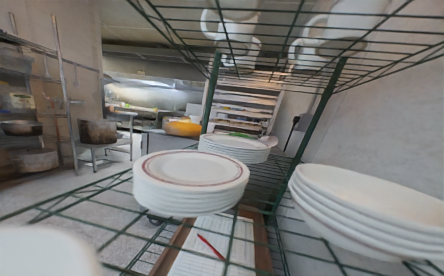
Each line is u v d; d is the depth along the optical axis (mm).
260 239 468
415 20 287
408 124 241
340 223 124
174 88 4661
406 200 165
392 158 250
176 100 4849
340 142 400
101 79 1894
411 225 98
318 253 354
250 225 526
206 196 143
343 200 119
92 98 1860
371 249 116
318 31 987
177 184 145
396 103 273
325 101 485
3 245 61
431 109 216
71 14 1452
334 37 229
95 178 1539
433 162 195
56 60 1447
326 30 242
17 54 1074
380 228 107
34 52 1299
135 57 3187
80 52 1608
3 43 1138
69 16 1443
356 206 113
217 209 163
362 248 121
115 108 4306
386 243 108
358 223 114
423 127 219
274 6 1531
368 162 294
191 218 521
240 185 175
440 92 211
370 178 202
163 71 3210
